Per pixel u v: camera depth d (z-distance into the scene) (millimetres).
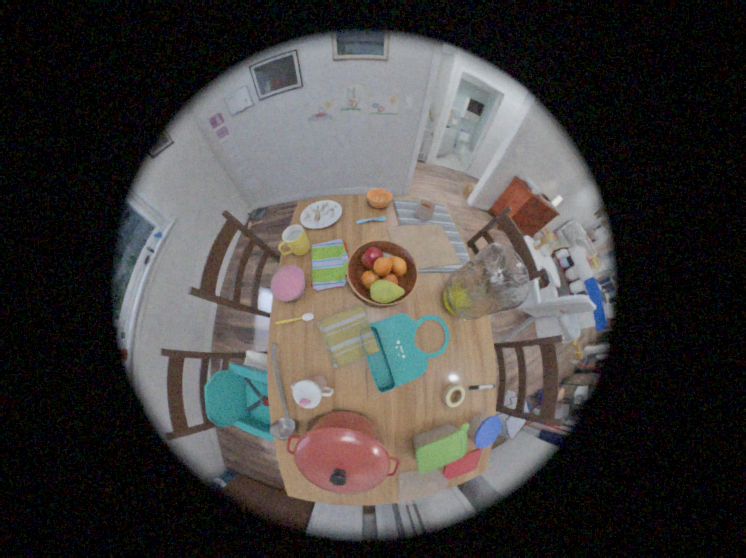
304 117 760
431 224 580
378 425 307
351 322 412
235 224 464
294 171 1327
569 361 743
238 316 1133
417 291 464
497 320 1136
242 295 1217
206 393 267
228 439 601
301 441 198
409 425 304
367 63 336
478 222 1668
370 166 1383
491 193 1487
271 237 1492
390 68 370
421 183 1954
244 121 587
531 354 949
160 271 475
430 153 2080
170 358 203
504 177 1160
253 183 1317
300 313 433
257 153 972
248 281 1277
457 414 304
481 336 401
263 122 681
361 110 764
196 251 867
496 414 688
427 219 574
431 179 2044
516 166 929
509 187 1228
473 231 1583
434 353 386
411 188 1870
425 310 440
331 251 497
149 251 366
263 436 323
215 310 1124
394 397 342
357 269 465
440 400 330
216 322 1089
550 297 510
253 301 577
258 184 1357
